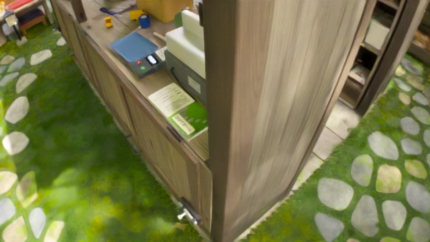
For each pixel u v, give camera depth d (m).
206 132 0.709
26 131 1.832
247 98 0.408
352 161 1.577
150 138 0.987
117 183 1.538
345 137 1.708
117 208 1.431
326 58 0.551
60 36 2.795
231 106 0.398
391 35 1.335
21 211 1.395
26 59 2.533
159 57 0.883
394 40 1.305
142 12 1.119
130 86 0.851
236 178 0.615
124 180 1.551
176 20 0.979
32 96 2.094
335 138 1.706
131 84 0.849
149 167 1.610
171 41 0.754
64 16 1.482
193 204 0.905
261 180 0.811
